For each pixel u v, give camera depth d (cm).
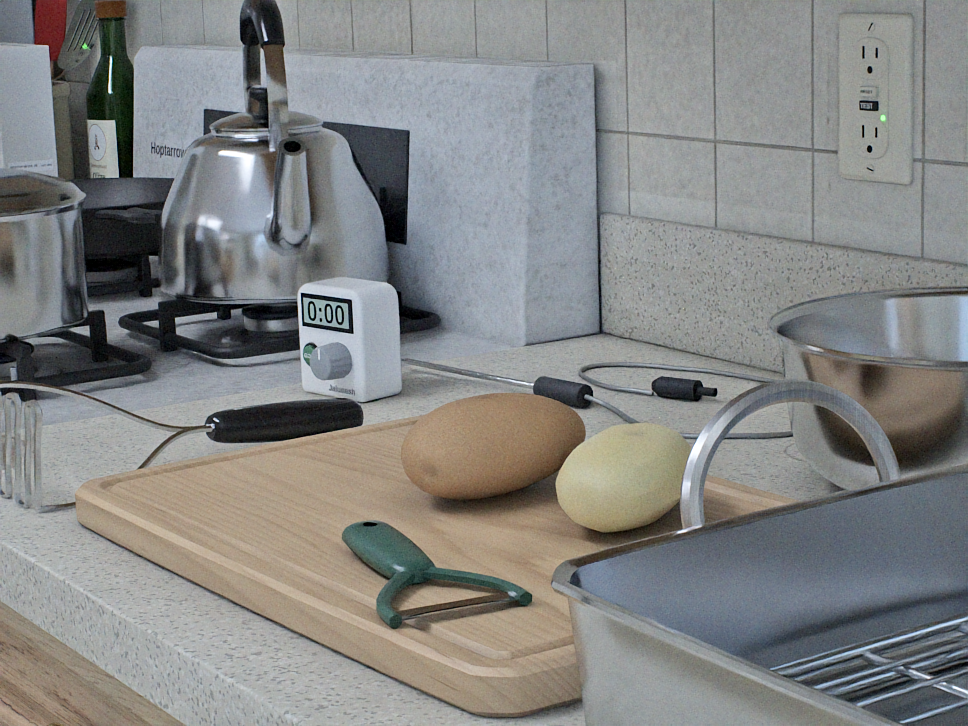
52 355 169.7
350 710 88.0
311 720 87.0
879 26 139.0
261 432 132.7
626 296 166.0
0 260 151.3
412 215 178.3
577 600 77.7
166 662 98.0
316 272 165.4
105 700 115.6
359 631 92.9
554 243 166.0
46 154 223.8
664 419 138.8
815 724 67.7
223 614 101.3
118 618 102.3
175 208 168.1
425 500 112.5
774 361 152.0
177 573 107.7
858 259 143.0
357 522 103.4
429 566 97.6
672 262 160.4
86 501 116.2
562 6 169.5
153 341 174.2
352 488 115.5
